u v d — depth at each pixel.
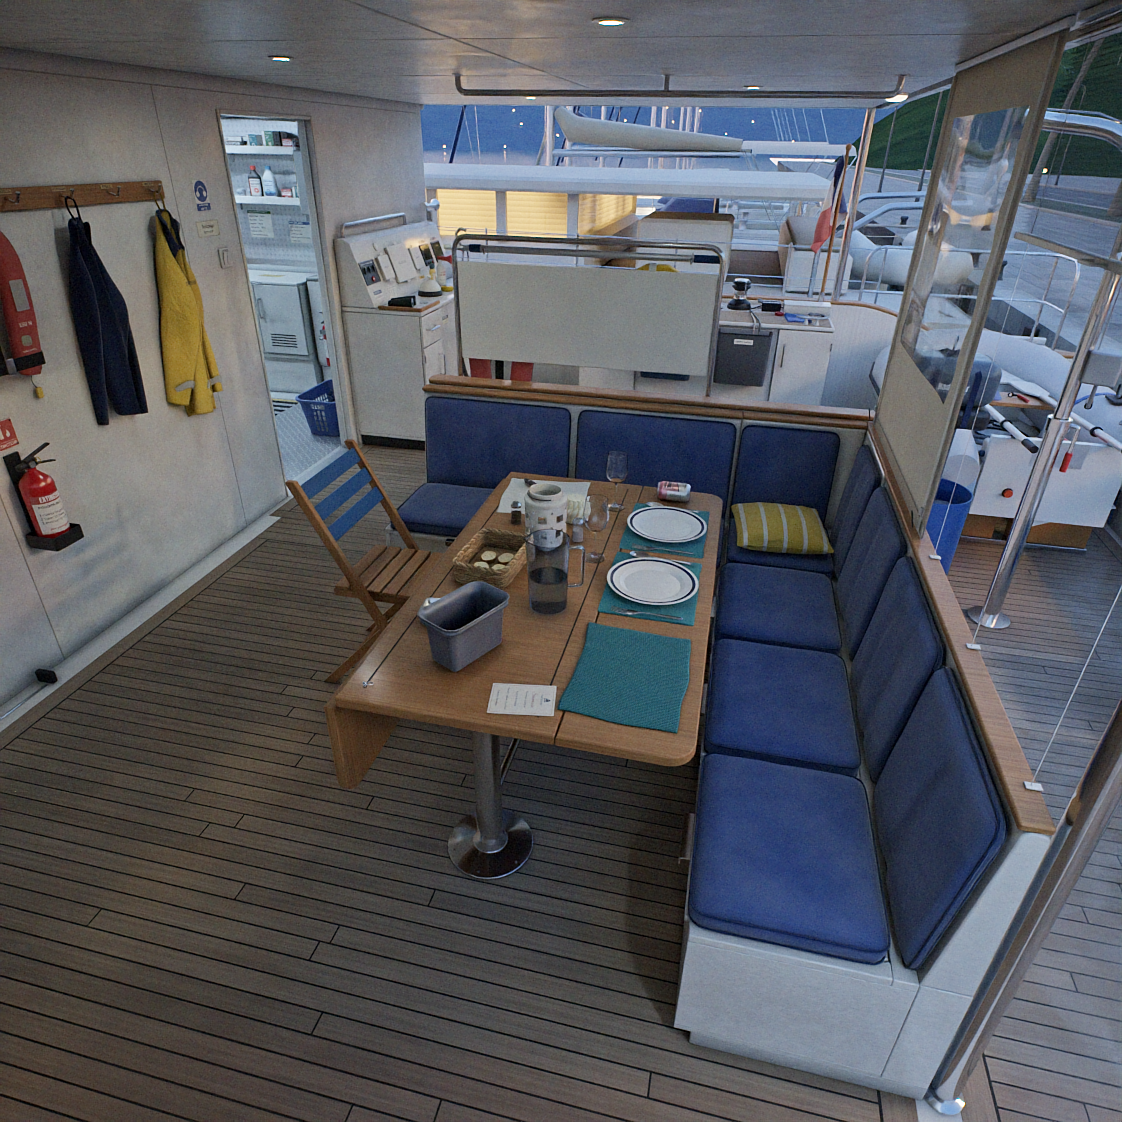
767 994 1.591
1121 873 2.183
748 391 5.129
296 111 4.013
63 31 2.054
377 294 4.723
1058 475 3.463
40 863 2.148
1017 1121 1.618
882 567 2.247
